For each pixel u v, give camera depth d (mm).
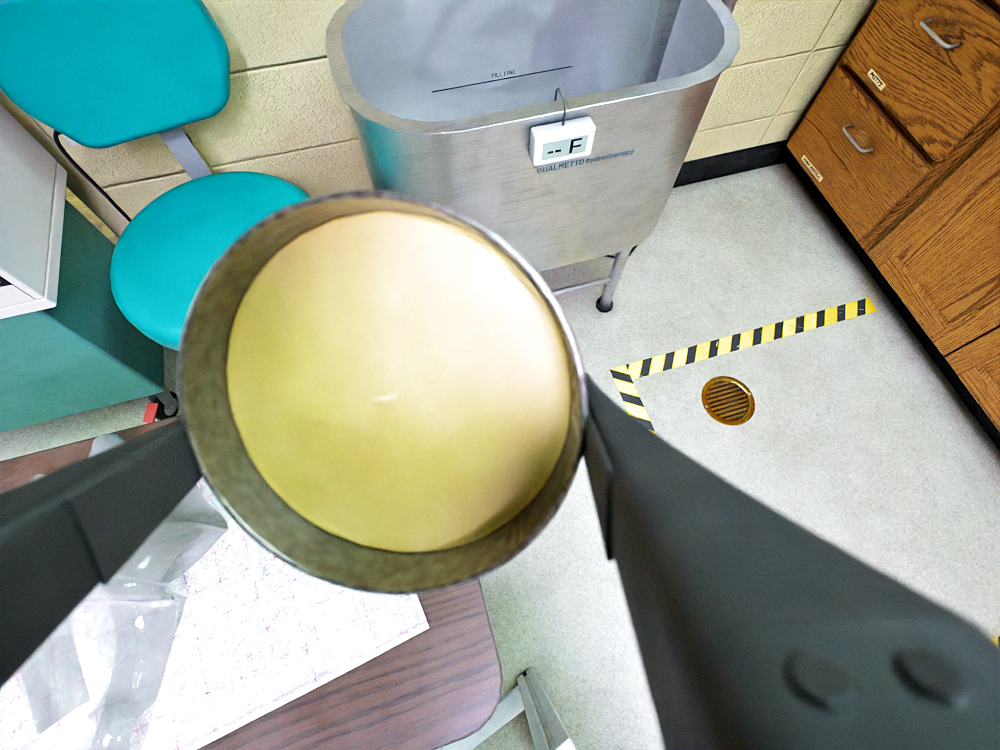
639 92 770
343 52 799
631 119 818
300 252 109
